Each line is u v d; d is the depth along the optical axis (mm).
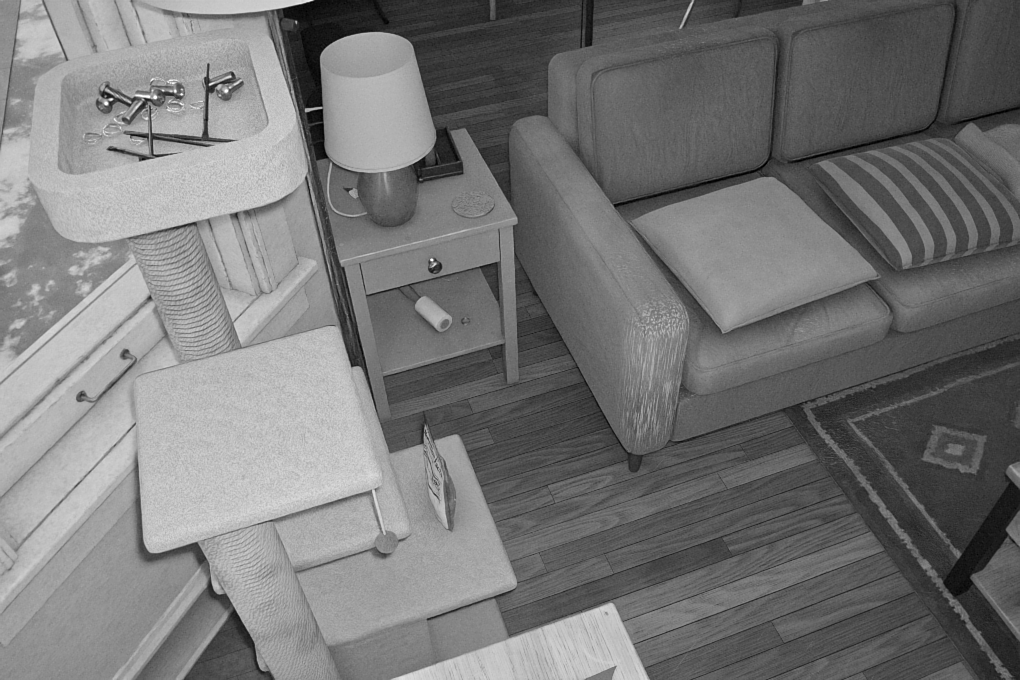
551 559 2025
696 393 1920
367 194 1905
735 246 1926
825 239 1942
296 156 932
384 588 1514
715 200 2039
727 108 2150
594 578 1988
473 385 2407
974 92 2376
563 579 1989
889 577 1964
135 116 1011
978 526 2040
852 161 2159
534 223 2229
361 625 1469
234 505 958
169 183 876
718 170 2243
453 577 1526
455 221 1984
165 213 897
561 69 2116
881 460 2182
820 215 2222
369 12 4028
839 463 2180
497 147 3215
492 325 2319
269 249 1681
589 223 1936
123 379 1577
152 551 937
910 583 1946
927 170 2075
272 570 1092
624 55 2043
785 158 2323
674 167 2182
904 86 2284
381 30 3897
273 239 1683
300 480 978
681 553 2026
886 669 1816
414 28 3900
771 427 2274
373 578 1529
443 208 2019
